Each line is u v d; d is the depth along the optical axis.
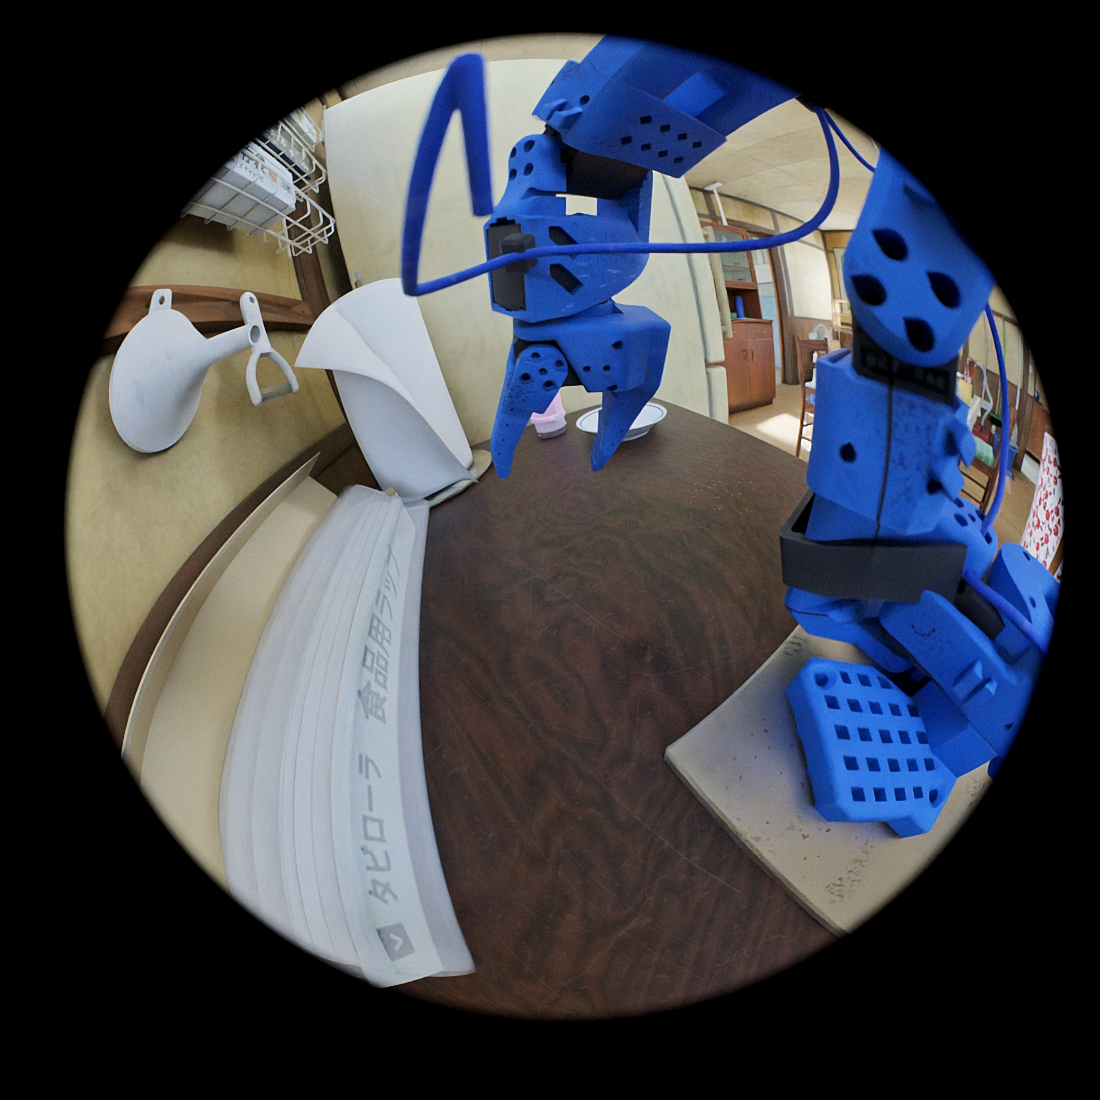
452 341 0.437
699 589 0.150
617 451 0.307
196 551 0.094
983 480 0.757
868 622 0.062
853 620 0.065
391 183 0.222
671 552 0.177
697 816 0.067
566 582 0.179
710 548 0.170
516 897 0.050
